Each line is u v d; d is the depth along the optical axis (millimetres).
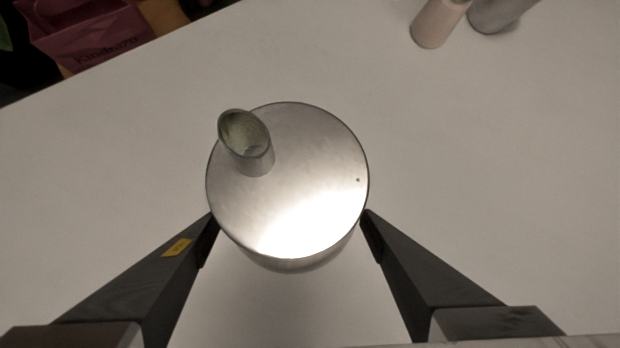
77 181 401
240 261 406
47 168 400
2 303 372
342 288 414
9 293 374
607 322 444
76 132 410
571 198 468
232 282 401
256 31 458
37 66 1119
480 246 442
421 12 448
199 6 820
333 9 477
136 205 404
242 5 462
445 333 69
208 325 391
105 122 416
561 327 436
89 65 677
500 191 458
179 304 96
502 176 462
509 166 466
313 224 119
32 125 406
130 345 65
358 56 469
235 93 440
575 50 510
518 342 55
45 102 412
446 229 441
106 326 67
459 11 405
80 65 666
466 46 490
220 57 446
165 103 428
